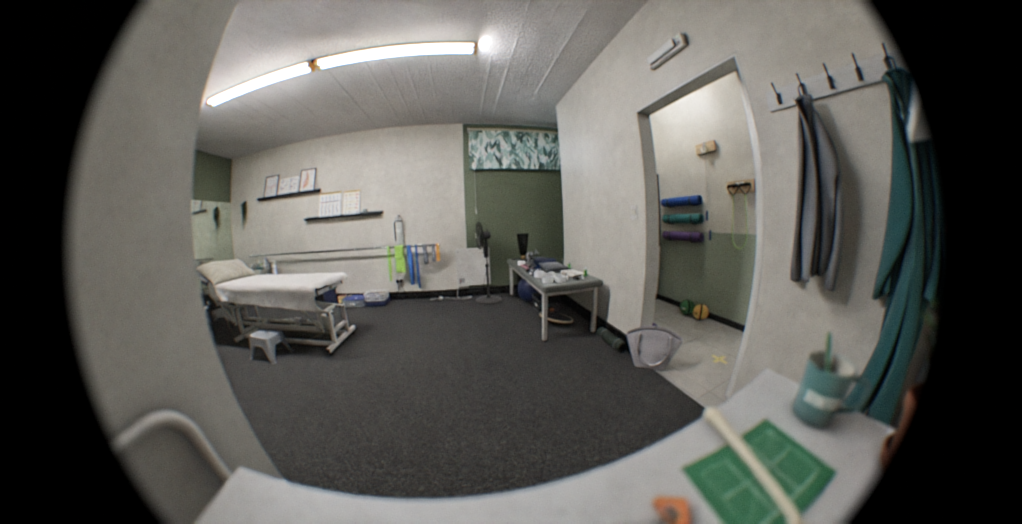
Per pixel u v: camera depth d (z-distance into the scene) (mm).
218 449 142
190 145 167
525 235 3190
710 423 204
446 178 3559
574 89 2409
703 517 96
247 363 1315
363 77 1906
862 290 274
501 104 2937
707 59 811
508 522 142
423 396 1373
